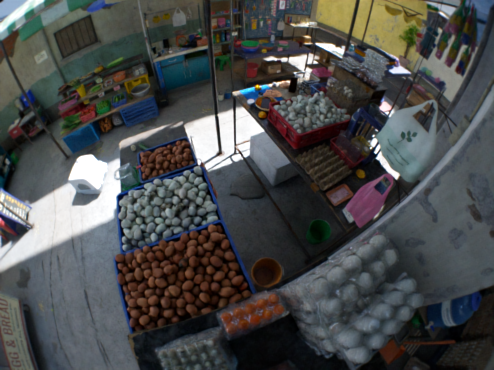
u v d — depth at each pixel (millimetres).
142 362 535
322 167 1329
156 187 1137
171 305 726
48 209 2093
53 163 2596
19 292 1319
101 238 1935
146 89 2719
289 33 4626
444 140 1526
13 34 1281
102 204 2183
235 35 2495
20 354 602
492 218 172
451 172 263
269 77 3406
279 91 1924
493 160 158
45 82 2601
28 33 877
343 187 1269
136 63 3623
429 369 753
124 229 1021
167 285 757
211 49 1484
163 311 720
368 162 1370
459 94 1195
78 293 1538
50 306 1362
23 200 2146
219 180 2397
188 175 1209
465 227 244
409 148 681
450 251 288
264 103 1665
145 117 3106
